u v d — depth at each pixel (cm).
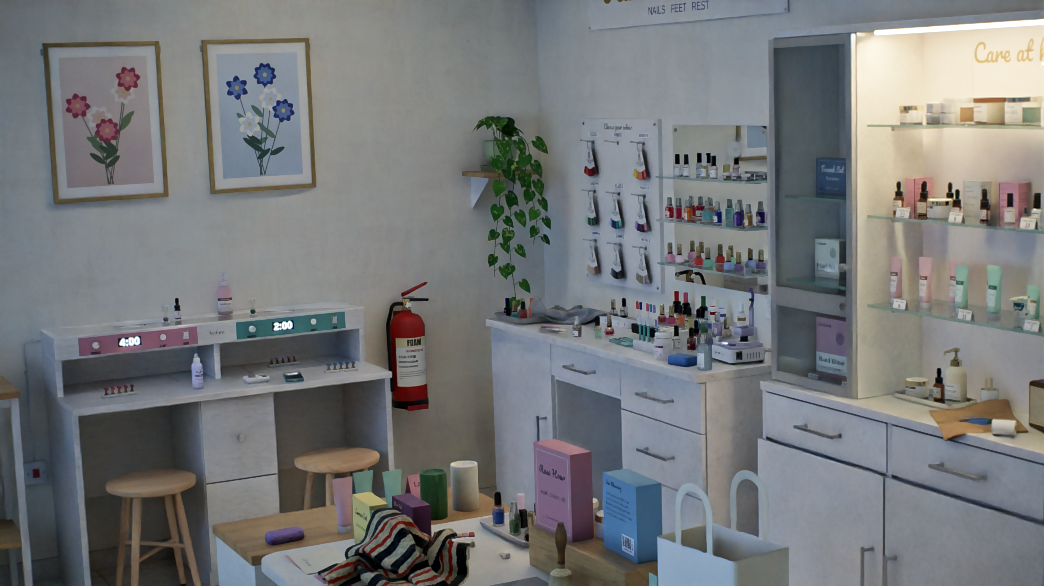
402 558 330.8
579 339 564.4
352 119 627.8
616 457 598.7
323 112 621.9
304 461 574.5
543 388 587.8
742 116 535.9
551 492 334.4
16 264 573.6
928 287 436.7
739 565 270.2
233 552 375.3
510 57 657.2
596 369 550.3
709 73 551.1
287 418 624.7
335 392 633.0
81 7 574.3
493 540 363.3
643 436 525.9
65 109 574.4
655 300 597.3
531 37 660.7
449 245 653.7
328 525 384.0
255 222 613.9
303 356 628.0
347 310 606.8
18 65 566.2
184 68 594.3
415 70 638.1
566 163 649.6
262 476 575.1
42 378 582.4
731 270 548.9
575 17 631.7
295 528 373.3
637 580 309.2
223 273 598.7
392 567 330.6
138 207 592.1
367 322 640.4
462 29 645.7
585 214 635.5
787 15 508.5
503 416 620.8
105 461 592.7
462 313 660.0
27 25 566.2
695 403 495.4
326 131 623.3
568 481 327.8
